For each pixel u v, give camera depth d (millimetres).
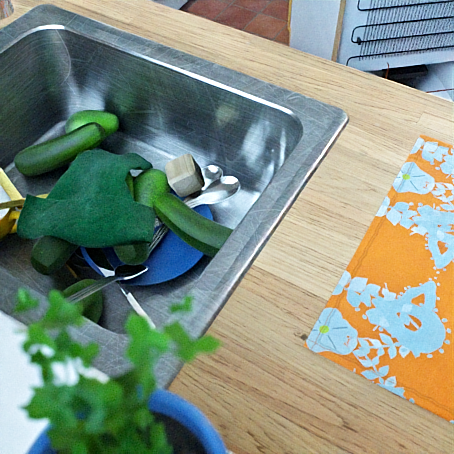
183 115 837
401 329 533
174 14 868
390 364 512
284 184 646
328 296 557
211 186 835
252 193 865
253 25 2438
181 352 150
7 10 495
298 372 509
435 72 2184
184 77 783
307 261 583
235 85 757
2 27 850
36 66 877
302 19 2038
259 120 763
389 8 1709
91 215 738
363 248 592
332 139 690
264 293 560
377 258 584
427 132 701
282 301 554
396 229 607
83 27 844
